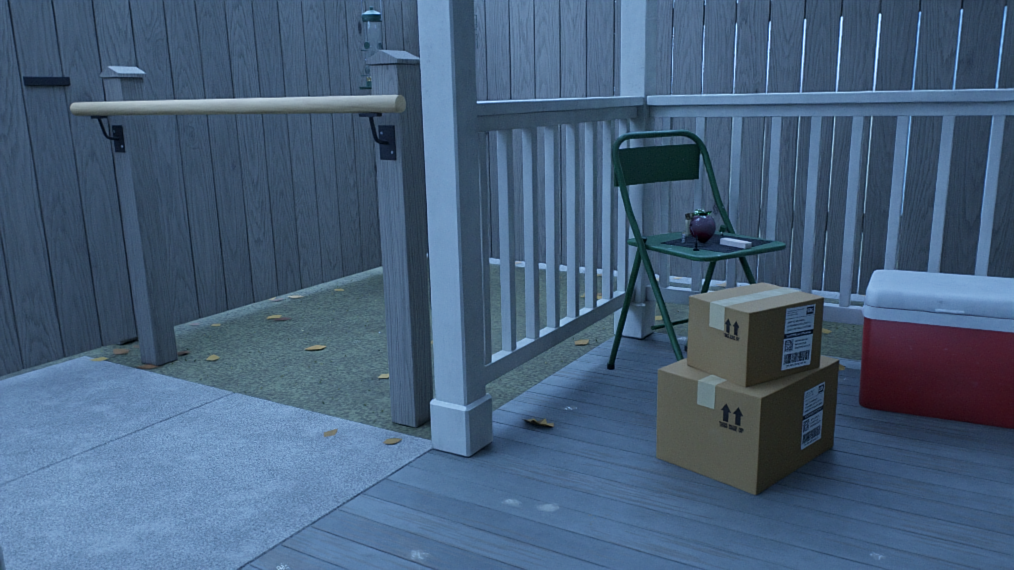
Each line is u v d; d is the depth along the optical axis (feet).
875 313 7.582
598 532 5.739
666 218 9.802
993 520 5.779
